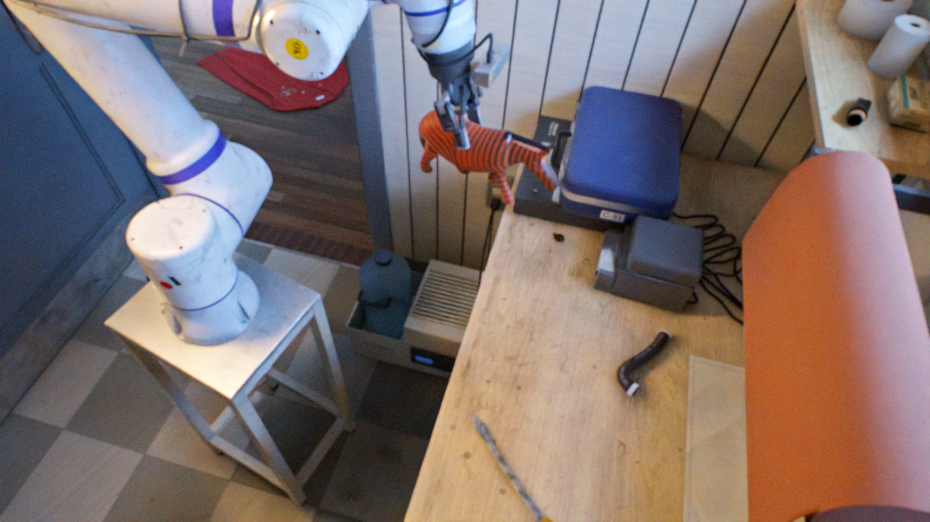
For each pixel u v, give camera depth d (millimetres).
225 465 1907
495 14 1418
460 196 1940
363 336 2027
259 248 2461
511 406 1103
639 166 1272
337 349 2183
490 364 1156
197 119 1143
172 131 1097
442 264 2064
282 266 2408
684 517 991
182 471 1891
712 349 1195
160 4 711
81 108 1963
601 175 1250
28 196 1861
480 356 1166
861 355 557
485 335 1196
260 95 3081
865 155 722
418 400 2070
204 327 1232
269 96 3078
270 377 1968
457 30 824
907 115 900
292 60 726
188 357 1249
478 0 1403
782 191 778
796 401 599
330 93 3099
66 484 1853
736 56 1339
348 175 2747
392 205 2068
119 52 994
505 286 1273
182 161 1124
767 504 603
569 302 1253
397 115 1745
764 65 1339
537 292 1266
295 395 2065
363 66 1621
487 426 1077
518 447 1055
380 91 1693
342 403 1778
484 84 851
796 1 1189
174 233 1089
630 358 1153
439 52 847
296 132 2920
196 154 1130
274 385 2050
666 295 1210
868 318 578
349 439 1975
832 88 977
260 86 3107
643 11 1319
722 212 1434
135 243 1071
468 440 1060
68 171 1987
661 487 1021
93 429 1964
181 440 1952
